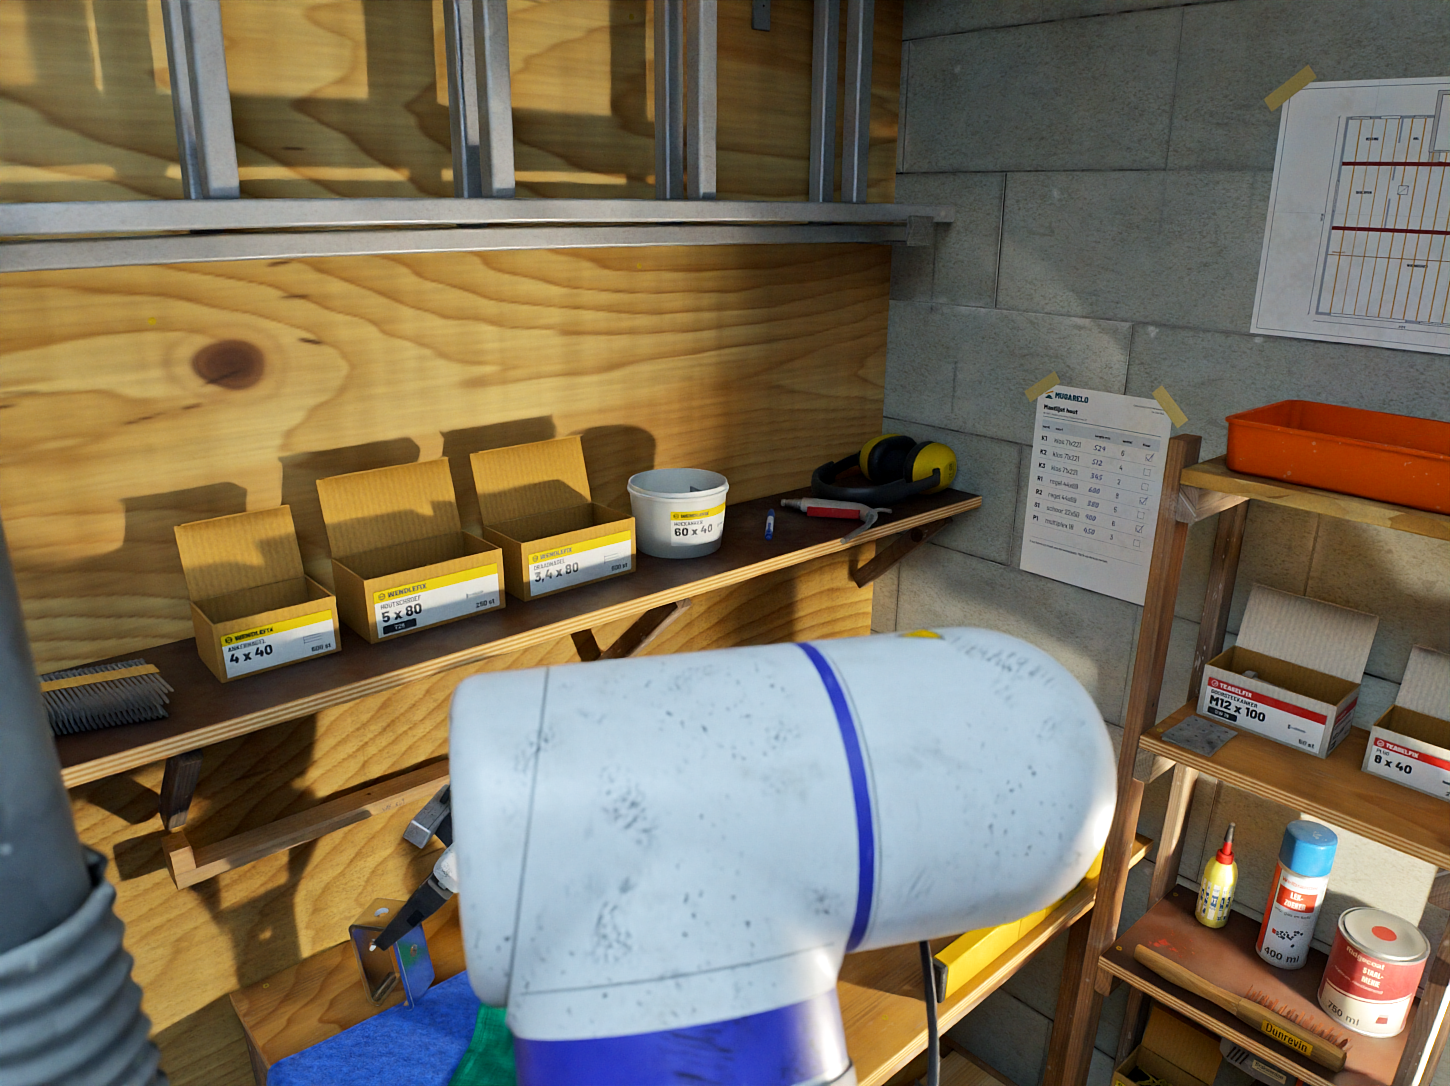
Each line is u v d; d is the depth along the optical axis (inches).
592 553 46.92
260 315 39.82
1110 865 50.67
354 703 46.92
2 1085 10.13
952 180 59.70
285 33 37.68
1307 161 44.95
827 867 14.46
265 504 41.86
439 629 42.04
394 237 39.54
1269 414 45.26
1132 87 50.35
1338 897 50.93
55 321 35.05
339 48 39.15
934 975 45.62
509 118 39.56
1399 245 42.87
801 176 57.41
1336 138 43.81
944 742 15.15
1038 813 15.20
